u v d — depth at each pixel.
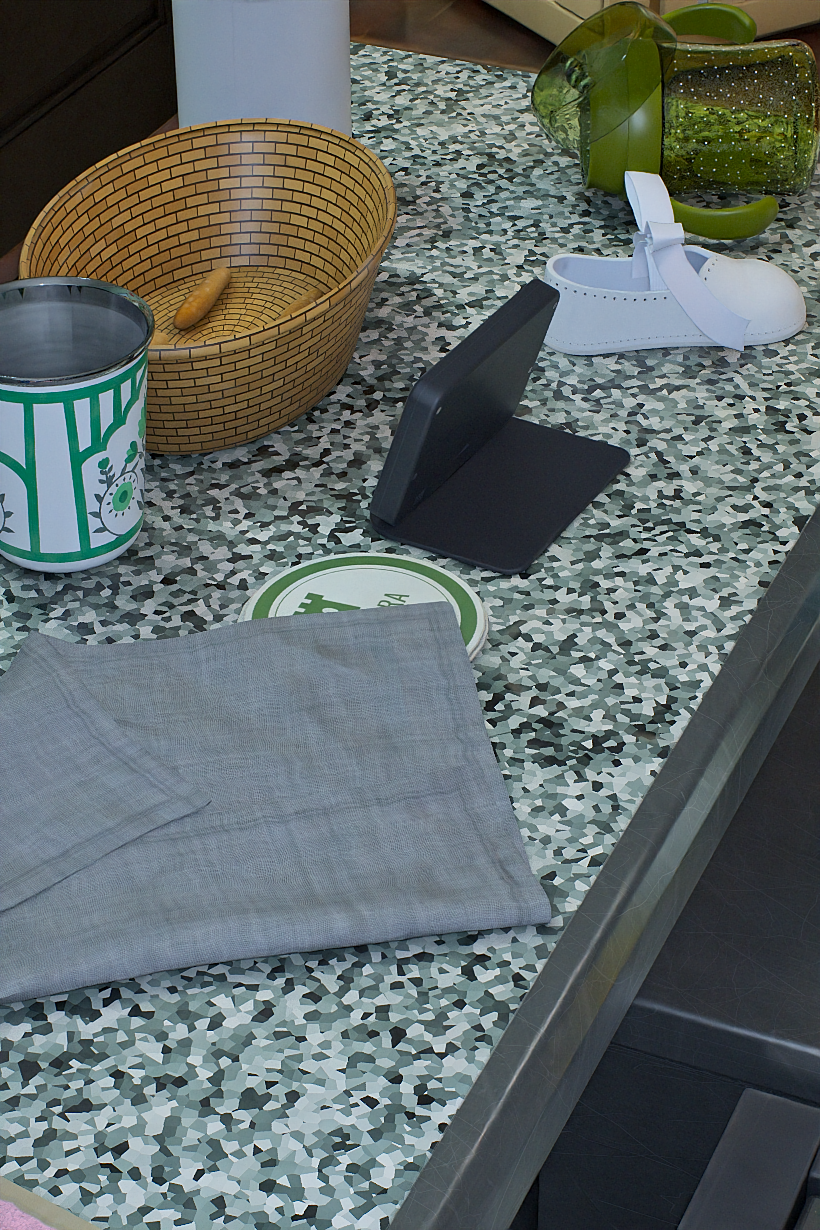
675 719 0.980
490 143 1.375
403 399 1.167
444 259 1.272
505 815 0.933
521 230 1.296
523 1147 0.829
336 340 1.138
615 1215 1.225
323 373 1.145
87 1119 0.819
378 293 1.245
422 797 0.940
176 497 1.104
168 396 1.094
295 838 0.923
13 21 3.331
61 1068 0.837
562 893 0.902
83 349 1.069
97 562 1.054
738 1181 1.088
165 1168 0.802
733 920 1.186
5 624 1.031
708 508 1.095
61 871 0.908
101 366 1.069
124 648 1.016
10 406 1.004
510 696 0.992
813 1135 1.108
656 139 1.272
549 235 1.291
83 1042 0.846
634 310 1.190
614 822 0.932
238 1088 0.829
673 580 1.053
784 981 1.154
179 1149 0.809
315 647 1.006
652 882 0.917
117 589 1.050
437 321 1.223
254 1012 0.857
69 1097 0.827
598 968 0.879
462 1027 0.850
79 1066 0.837
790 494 1.103
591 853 0.919
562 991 0.863
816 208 1.313
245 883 0.902
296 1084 0.830
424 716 0.979
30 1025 0.852
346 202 1.227
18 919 0.889
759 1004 1.142
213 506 1.098
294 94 1.253
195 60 1.254
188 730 0.974
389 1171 0.801
